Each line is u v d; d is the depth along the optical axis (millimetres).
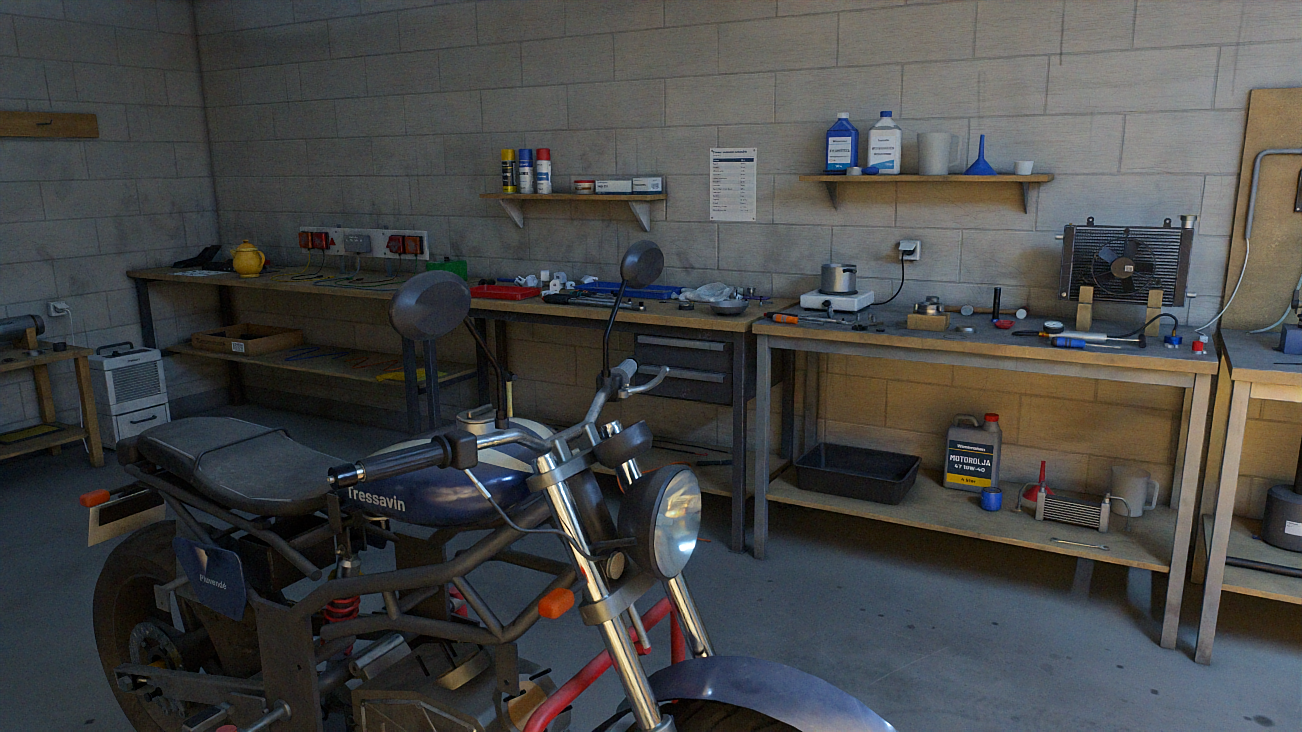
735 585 3126
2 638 2822
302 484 1741
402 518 1434
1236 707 2396
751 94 3575
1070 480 3276
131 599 2149
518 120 4154
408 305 1084
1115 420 3160
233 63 5030
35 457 4592
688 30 3651
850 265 3405
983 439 3195
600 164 3985
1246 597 2991
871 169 3209
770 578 3175
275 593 2011
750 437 3894
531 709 1607
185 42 5088
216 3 4999
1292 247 2787
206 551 1679
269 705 1691
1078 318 2906
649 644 1440
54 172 4553
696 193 3783
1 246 4376
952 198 3279
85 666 2659
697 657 1499
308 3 4655
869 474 3448
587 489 1420
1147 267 2804
